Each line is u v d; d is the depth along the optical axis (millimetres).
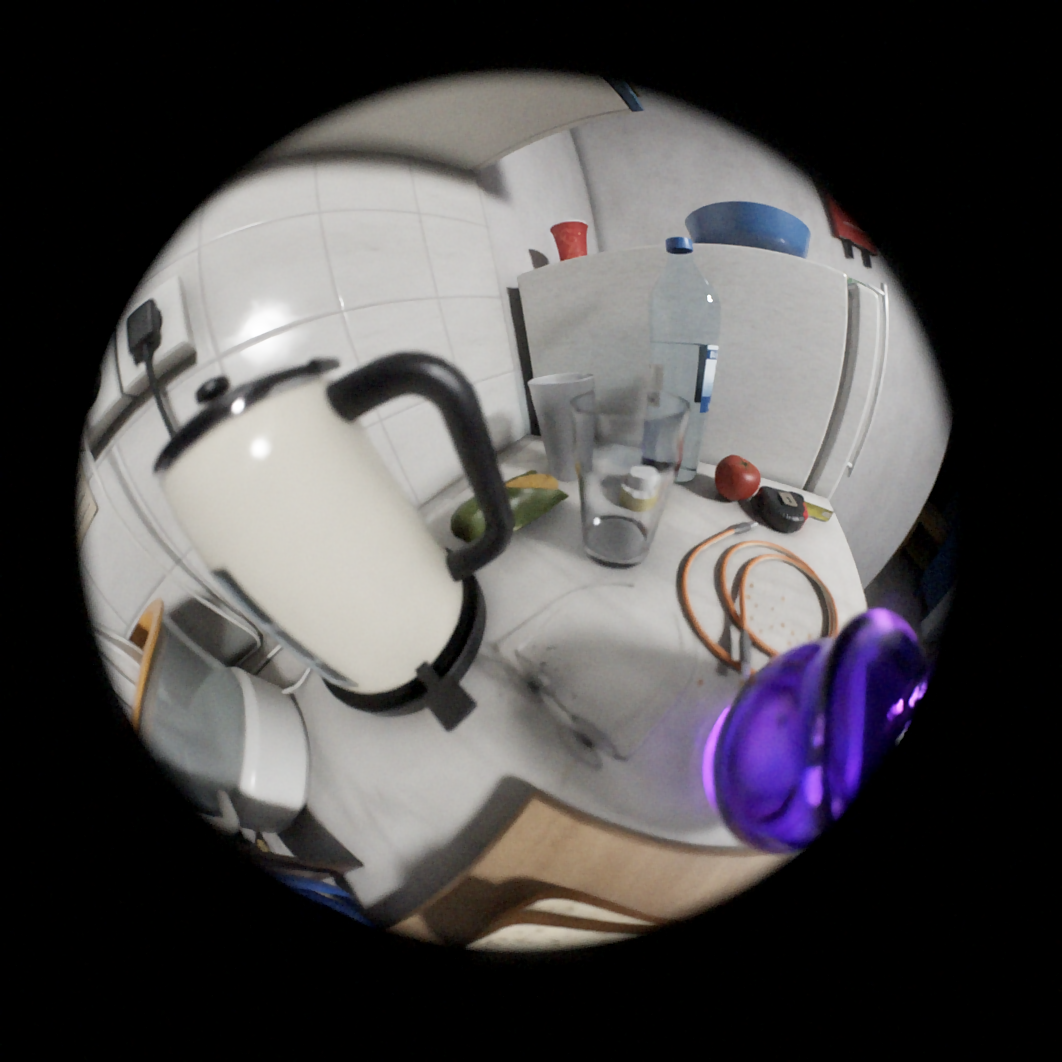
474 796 91
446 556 184
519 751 115
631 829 60
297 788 64
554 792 90
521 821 68
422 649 136
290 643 86
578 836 57
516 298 392
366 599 104
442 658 153
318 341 182
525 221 318
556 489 274
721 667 125
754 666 114
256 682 107
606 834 55
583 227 273
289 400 68
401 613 122
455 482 414
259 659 169
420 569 139
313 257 127
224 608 152
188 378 81
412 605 129
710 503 262
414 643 130
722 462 249
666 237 418
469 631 173
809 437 203
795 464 237
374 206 134
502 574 239
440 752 116
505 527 165
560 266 282
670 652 147
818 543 166
